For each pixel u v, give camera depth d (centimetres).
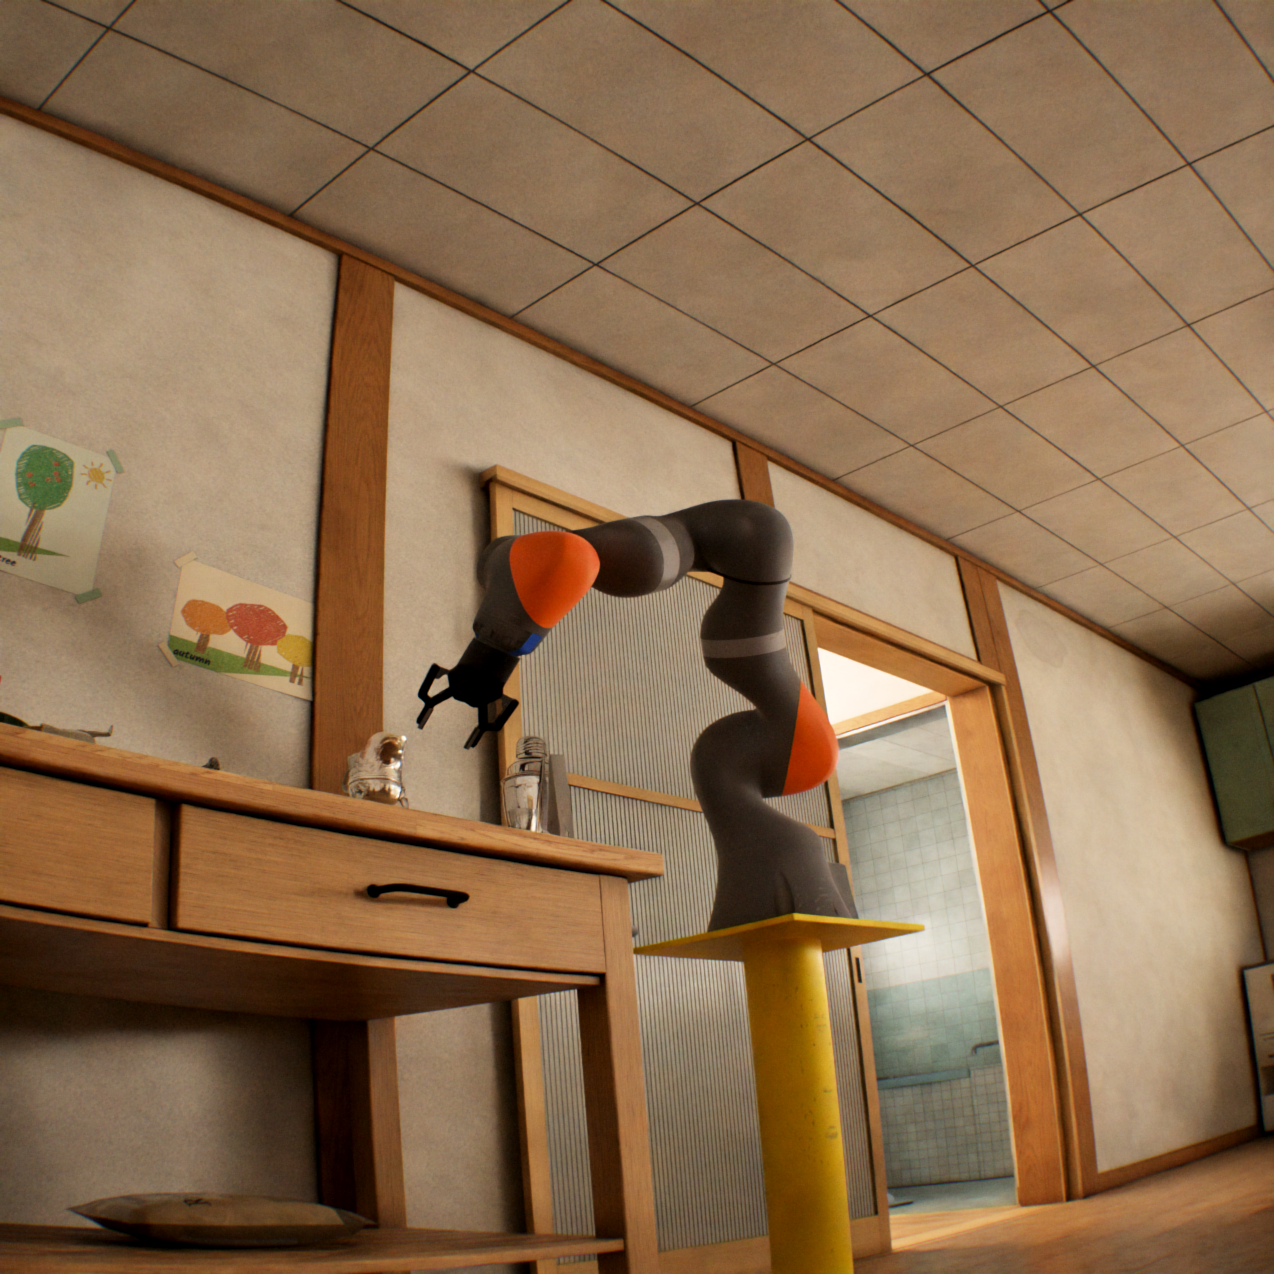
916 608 412.4
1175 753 545.5
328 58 229.7
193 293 247.9
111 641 206.2
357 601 247.1
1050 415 370.1
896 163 268.0
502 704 190.4
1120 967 425.9
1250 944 539.0
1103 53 233.0
